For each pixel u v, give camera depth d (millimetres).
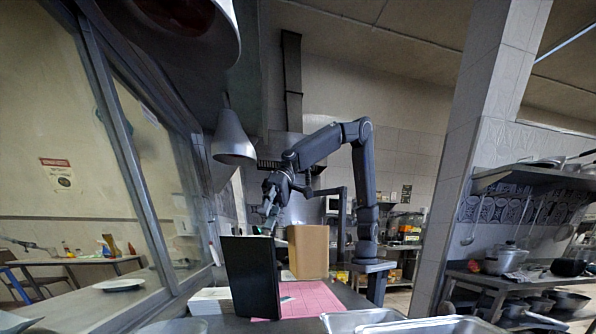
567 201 1719
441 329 308
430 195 4053
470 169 1407
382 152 3501
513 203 1621
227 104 729
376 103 3184
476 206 1545
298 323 553
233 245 493
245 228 2845
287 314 601
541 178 1376
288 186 594
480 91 1268
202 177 1053
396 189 3830
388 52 2718
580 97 3526
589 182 1454
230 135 723
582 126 4274
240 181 2602
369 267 894
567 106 3783
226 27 315
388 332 284
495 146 1385
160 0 299
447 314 1675
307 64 2794
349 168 3474
